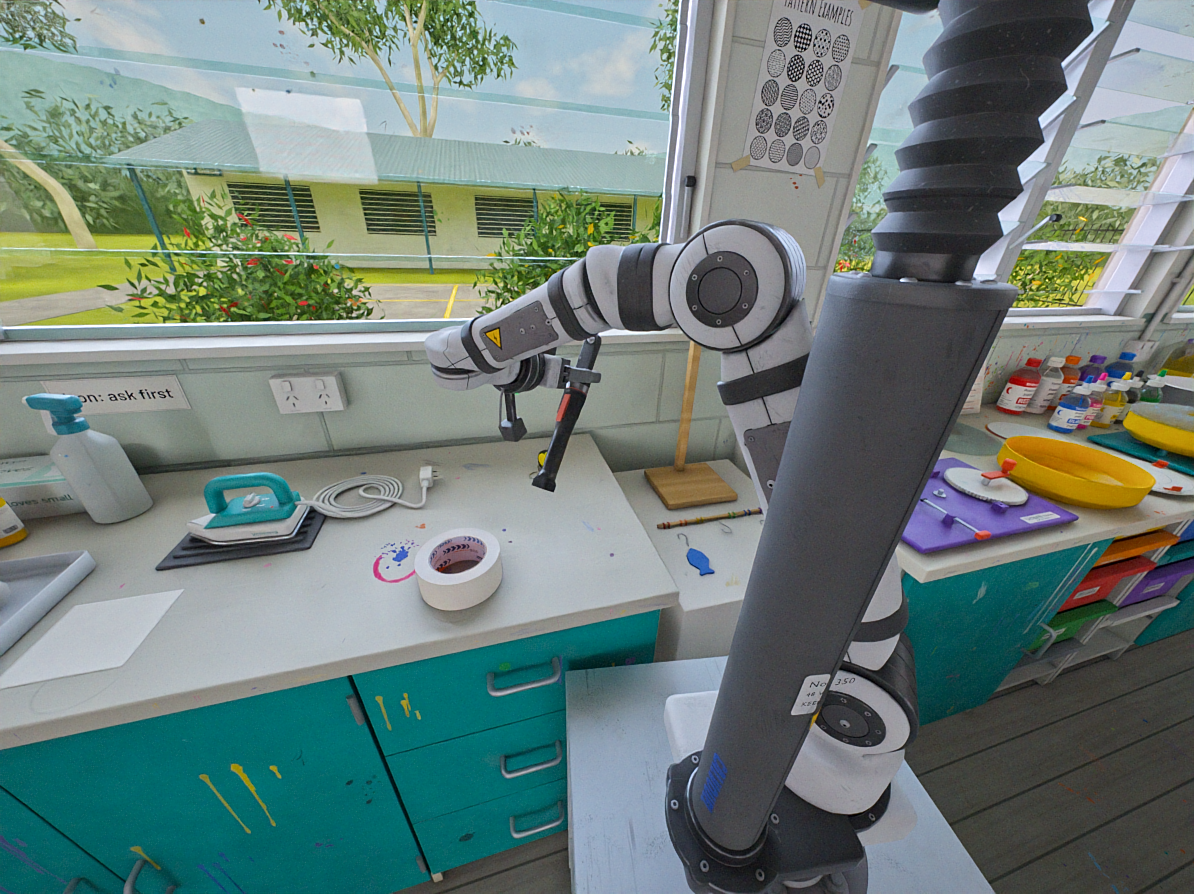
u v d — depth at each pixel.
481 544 0.610
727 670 0.239
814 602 0.175
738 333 0.233
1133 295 1.477
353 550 0.649
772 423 0.250
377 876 0.770
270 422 0.866
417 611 0.549
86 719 0.427
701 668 0.622
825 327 0.145
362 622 0.531
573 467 0.900
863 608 0.178
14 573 0.576
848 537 0.157
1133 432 1.128
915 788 0.493
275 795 0.591
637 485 1.027
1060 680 1.341
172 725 0.486
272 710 0.517
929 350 0.123
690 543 0.838
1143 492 0.842
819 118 0.884
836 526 0.157
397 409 0.925
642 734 0.537
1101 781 1.088
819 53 0.828
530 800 0.797
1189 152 1.306
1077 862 0.943
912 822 0.321
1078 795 1.059
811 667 0.192
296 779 0.587
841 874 0.384
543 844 0.943
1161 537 1.015
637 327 0.282
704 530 0.877
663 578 0.616
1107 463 0.972
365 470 0.863
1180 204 1.346
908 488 0.146
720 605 0.704
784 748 0.224
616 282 0.271
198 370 0.790
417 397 0.924
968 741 1.167
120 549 0.635
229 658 0.482
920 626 0.841
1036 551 0.781
